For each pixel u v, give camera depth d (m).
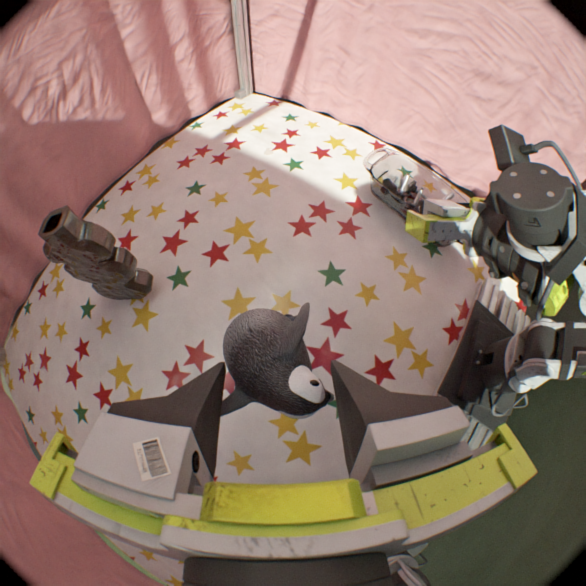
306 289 0.441
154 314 0.422
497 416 0.311
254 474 0.334
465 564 0.337
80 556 0.132
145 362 0.392
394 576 0.133
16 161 0.236
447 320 0.422
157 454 0.060
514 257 0.159
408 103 0.455
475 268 0.461
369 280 0.447
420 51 0.307
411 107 0.462
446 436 0.067
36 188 0.330
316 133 0.591
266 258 0.460
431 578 0.392
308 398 0.110
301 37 0.430
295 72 0.553
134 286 0.377
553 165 0.280
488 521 0.464
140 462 0.055
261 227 0.483
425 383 0.384
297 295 0.437
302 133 0.590
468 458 0.063
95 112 0.353
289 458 0.345
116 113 0.404
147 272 0.395
